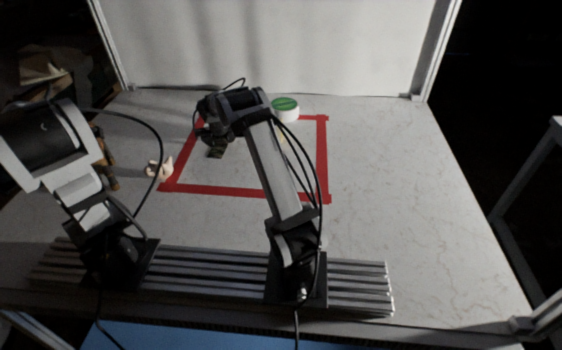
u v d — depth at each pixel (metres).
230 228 0.780
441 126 2.624
